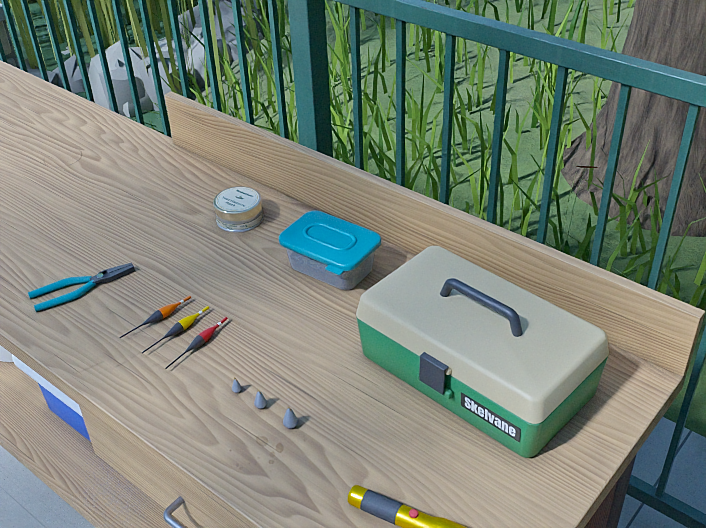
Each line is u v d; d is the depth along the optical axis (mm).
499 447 1193
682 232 2958
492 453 1185
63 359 1358
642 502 1935
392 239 1559
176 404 1275
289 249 1565
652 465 2167
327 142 2052
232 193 1634
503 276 1422
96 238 1611
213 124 1741
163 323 1417
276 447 1205
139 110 2509
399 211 1508
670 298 1245
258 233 1607
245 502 1134
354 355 1344
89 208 1690
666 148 2899
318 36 1880
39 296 1482
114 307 1453
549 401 1116
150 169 1798
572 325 1205
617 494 1423
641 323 1284
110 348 1374
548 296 1379
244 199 1617
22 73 2180
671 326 1251
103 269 1536
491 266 1429
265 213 1658
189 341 1381
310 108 1971
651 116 2884
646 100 2885
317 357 1343
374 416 1244
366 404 1263
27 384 2146
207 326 1408
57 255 1573
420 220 1485
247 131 1679
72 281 1496
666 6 2712
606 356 1205
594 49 1468
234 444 1212
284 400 1275
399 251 1550
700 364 1647
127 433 1250
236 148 1731
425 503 1124
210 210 1672
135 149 1864
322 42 1898
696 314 1217
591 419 1227
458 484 1146
